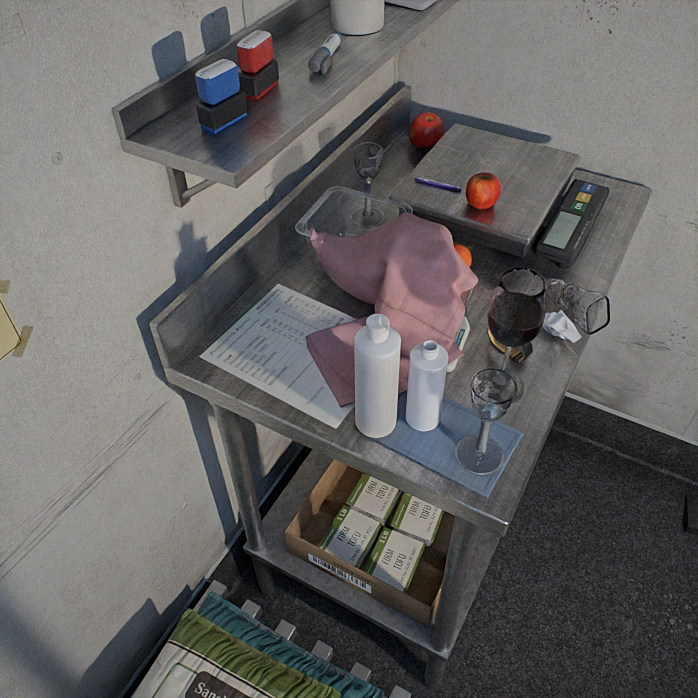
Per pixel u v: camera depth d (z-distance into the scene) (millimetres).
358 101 1474
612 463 2023
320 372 1098
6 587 1007
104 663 1338
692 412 1823
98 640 1288
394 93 1620
